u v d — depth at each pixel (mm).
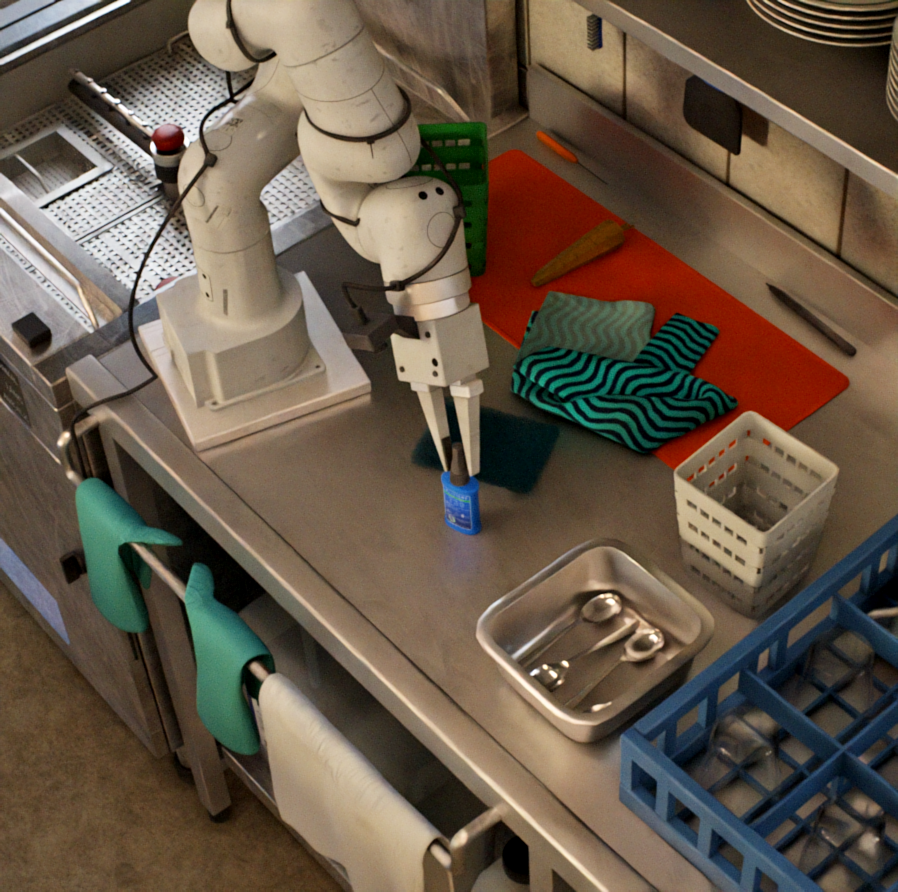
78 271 2174
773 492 1803
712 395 1926
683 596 1716
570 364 1974
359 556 1856
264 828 2641
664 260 2118
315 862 2599
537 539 1857
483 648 1692
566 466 1919
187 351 1932
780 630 1648
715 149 2079
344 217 1752
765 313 2054
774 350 2012
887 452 1906
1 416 2284
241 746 1952
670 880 1591
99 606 2089
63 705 2804
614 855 1594
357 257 2153
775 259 2065
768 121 1980
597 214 2178
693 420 1922
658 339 2015
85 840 2641
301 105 1868
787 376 1985
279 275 2002
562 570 1748
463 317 1750
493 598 1811
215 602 1916
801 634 1759
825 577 1675
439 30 2301
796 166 1982
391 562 1848
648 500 1882
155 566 1954
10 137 2556
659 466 1912
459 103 2353
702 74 1533
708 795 1530
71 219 2610
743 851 1508
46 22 2528
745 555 1710
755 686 1630
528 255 2136
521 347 2023
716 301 2069
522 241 2153
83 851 2628
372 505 1899
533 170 2239
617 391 1956
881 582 1758
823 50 1521
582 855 1596
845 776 1587
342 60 1622
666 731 1608
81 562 2318
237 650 1865
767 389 1974
